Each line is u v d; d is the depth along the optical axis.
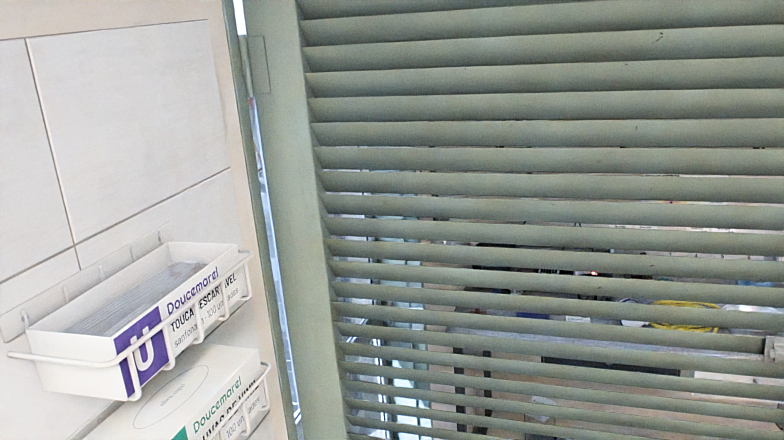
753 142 0.782
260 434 0.993
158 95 0.743
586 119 0.840
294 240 1.009
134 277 0.692
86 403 0.644
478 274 0.940
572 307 0.917
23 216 0.567
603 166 0.846
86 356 0.544
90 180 0.644
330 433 1.117
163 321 0.585
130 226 0.703
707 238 0.823
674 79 0.783
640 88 0.805
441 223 0.928
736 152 0.776
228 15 0.887
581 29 0.802
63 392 0.567
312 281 1.024
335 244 1.001
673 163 0.813
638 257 0.855
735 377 1.870
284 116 0.944
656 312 0.879
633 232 0.847
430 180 0.919
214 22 0.862
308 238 1.000
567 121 0.825
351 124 0.921
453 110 0.881
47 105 0.590
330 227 1.002
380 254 0.995
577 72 0.808
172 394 0.690
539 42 0.809
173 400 0.678
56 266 0.605
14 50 0.553
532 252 0.900
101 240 0.661
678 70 0.772
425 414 1.062
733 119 0.762
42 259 0.589
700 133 0.790
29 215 0.573
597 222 0.878
